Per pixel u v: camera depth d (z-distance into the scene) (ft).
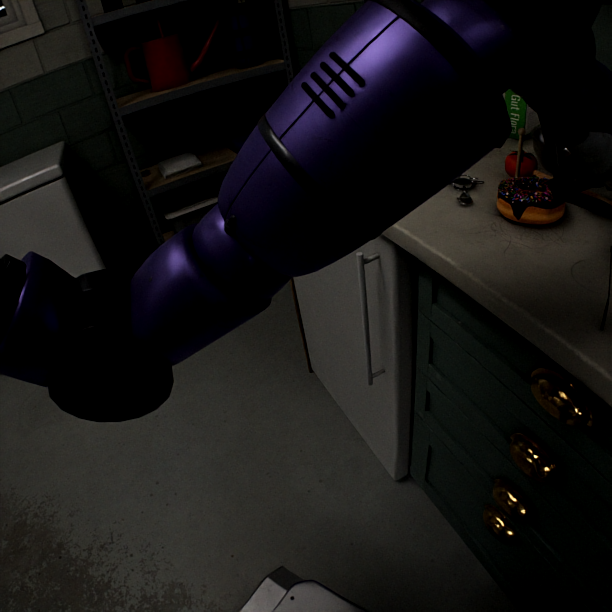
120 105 5.832
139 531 3.983
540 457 1.778
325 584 3.390
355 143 0.819
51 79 5.954
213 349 5.981
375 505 3.911
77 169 6.969
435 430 2.801
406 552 3.502
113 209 7.672
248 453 4.588
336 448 4.480
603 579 1.644
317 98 0.830
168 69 5.932
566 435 1.609
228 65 7.179
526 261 1.655
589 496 1.604
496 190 2.168
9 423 5.371
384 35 0.750
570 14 0.718
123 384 1.174
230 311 1.116
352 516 3.861
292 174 0.881
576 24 0.744
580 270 1.560
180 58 5.958
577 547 1.737
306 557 3.610
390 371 2.994
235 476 4.382
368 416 3.874
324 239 0.969
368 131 0.803
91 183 7.222
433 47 0.714
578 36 0.790
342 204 0.898
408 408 3.260
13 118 5.979
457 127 0.793
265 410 5.021
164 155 7.582
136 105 5.759
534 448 1.814
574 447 1.582
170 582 3.540
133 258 8.379
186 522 4.023
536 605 2.325
